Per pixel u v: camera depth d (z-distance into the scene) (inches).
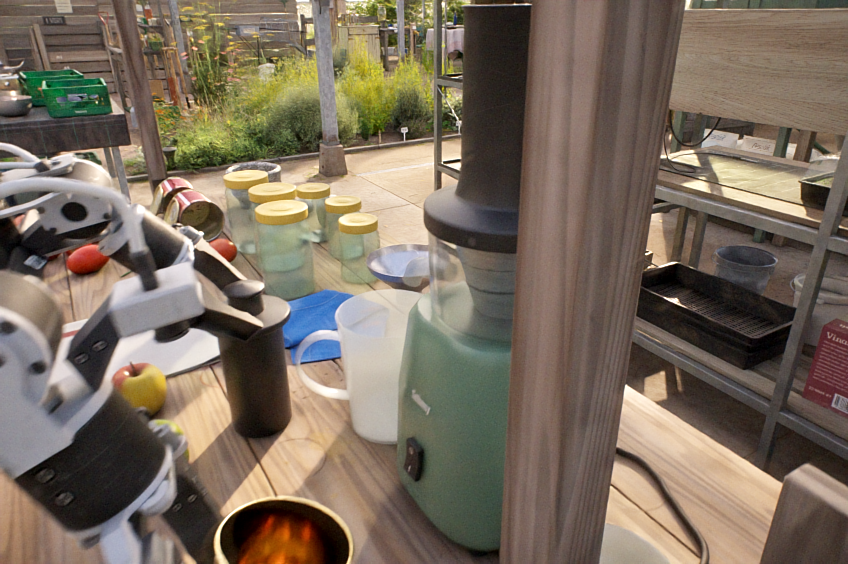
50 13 390.10
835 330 66.25
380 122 262.13
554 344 10.34
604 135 8.66
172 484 11.87
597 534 12.65
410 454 22.07
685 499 24.17
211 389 31.34
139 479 11.32
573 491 11.60
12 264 19.79
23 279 10.93
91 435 10.68
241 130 222.47
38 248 21.19
